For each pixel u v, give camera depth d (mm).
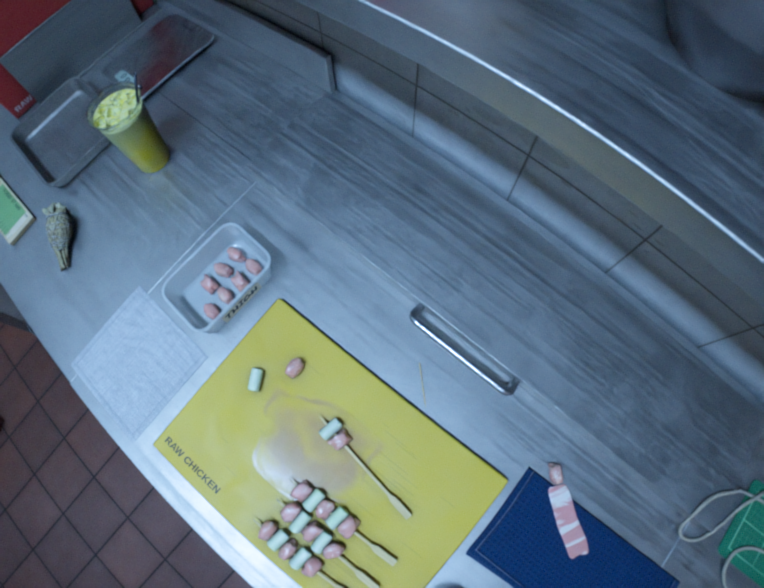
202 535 567
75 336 666
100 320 673
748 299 481
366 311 662
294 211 718
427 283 638
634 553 532
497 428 601
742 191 174
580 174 554
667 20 205
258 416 605
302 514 547
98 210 739
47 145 797
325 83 774
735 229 168
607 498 561
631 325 606
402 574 532
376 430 594
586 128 187
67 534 1348
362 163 705
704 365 581
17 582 1290
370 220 672
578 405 575
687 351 589
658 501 554
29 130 801
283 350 634
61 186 752
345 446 579
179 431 601
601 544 539
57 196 755
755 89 176
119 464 1429
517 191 682
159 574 1307
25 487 1402
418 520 555
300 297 672
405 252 654
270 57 827
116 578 1300
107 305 680
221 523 572
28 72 754
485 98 218
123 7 830
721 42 158
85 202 746
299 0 250
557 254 645
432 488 567
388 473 576
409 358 638
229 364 630
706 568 518
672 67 198
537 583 528
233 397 615
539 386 586
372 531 552
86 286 693
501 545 548
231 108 795
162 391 632
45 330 671
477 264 644
